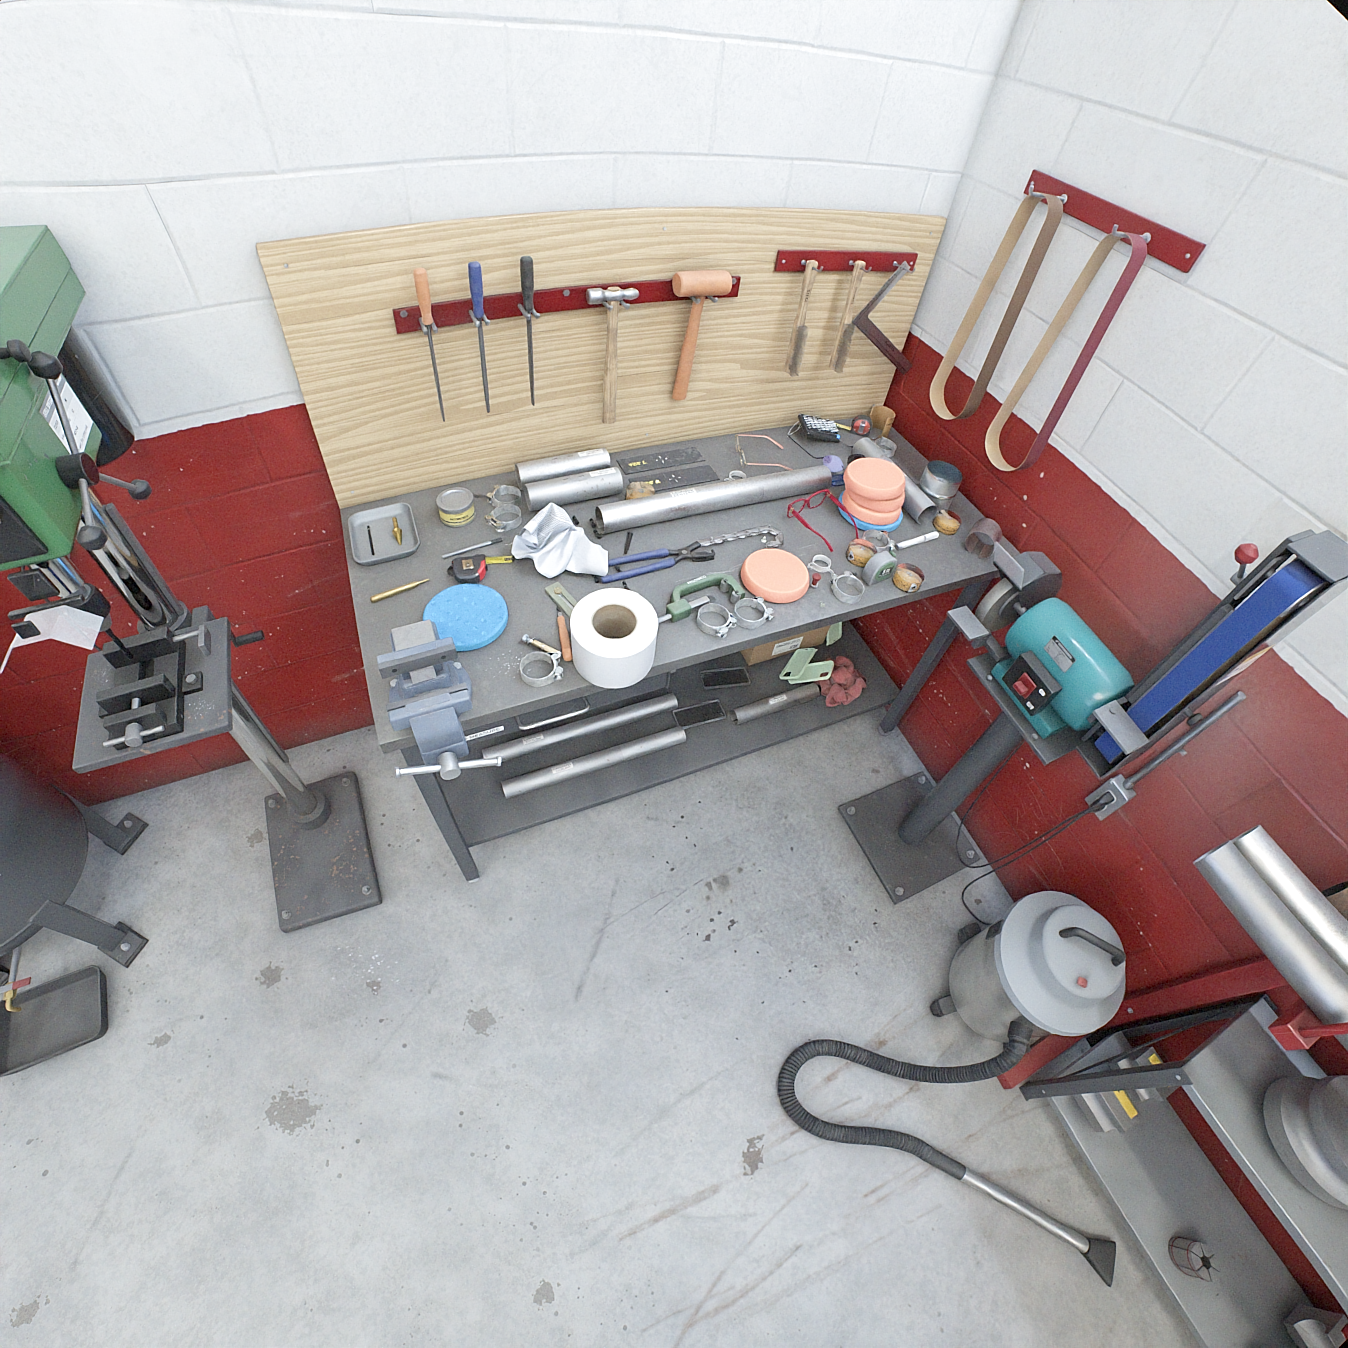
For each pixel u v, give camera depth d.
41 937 1.577
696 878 1.923
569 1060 1.584
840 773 2.184
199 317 1.014
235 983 1.585
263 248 0.962
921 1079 1.552
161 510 1.251
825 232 1.354
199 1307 1.182
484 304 1.198
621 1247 1.332
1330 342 0.869
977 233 1.387
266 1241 1.259
